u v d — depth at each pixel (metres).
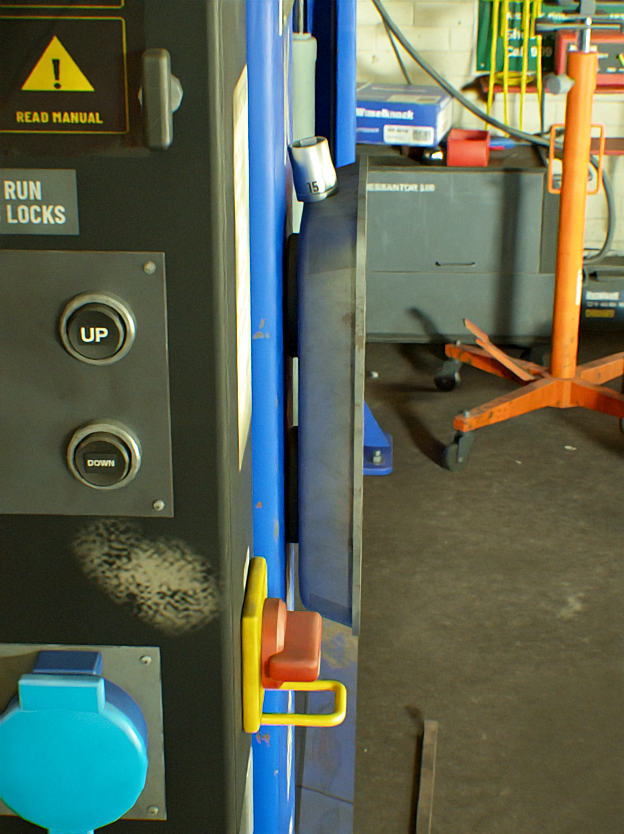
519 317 4.608
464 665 3.202
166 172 0.624
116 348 0.638
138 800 0.732
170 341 0.650
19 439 0.667
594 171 5.122
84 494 0.676
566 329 4.187
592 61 3.931
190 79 0.610
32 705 0.685
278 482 0.833
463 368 4.766
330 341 0.823
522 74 4.830
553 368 4.242
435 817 2.741
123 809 0.703
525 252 4.532
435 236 4.524
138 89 0.612
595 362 4.372
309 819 2.690
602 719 3.022
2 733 0.691
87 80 0.611
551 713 3.041
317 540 0.873
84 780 0.695
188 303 0.643
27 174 0.626
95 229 0.634
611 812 2.755
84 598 0.696
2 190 0.629
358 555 0.865
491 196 4.475
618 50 4.814
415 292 4.591
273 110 0.753
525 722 3.012
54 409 0.662
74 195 0.628
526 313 4.602
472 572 3.569
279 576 0.857
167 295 0.643
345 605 0.884
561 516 3.834
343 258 0.804
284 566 0.906
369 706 3.062
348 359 0.824
